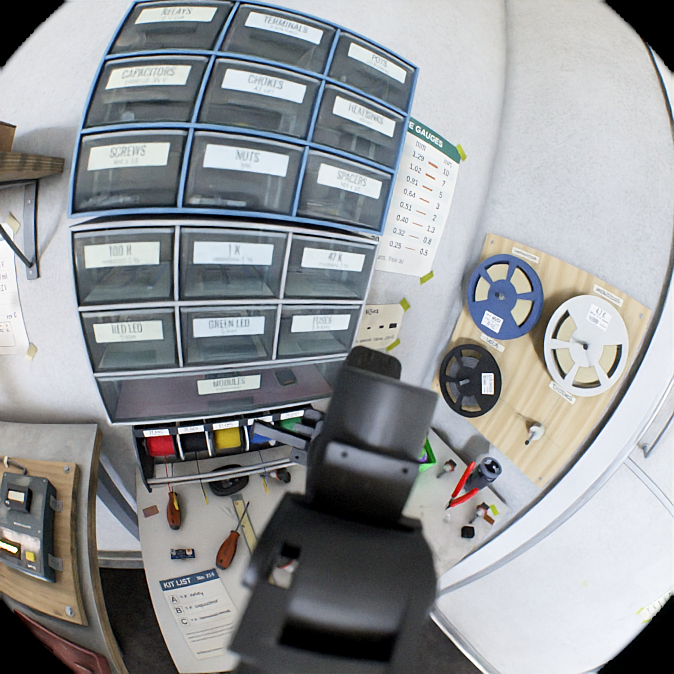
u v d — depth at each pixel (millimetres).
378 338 570
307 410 256
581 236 343
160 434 318
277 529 73
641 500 183
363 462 112
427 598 54
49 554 84
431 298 598
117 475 401
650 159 138
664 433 163
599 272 321
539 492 417
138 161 133
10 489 95
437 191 454
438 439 673
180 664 98
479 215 548
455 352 604
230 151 166
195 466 451
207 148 156
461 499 411
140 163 134
